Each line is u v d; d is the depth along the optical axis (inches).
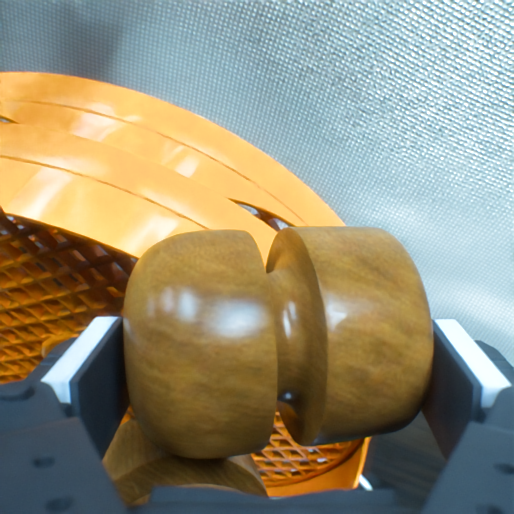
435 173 11.28
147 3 10.55
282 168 10.43
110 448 6.01
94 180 8.84
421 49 9.89
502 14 9.24
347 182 11.91
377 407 4.77
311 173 11.99
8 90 10.13
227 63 10.91
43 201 8.49
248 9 10.16
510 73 9.78
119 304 11.49
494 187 11.18
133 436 5.98
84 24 11.10
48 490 2.55
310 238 5.02
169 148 9.70
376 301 4.68
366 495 2.95
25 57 11.90
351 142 11.32
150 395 4.45
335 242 5.00
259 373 4.39
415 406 4.90
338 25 9.97
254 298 4.47
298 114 11.21
